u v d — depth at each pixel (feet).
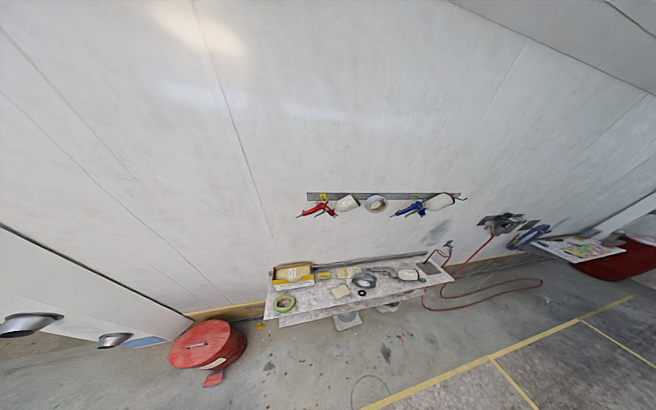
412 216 3.196
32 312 1.968
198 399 3.384
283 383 3.717
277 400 3.471
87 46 1.040
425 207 2.811
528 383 4.115
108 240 1.998
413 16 1.298
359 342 4.623
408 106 1.760
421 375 4.072
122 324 2.668
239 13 1.091
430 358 4.422
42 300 1.908
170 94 1.273
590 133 2.770
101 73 1.125
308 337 4.622
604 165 3.616
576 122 2.516
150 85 1.216
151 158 1.529
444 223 3.686
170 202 1.858
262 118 1.522
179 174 1.680
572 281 7.857
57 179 1.468
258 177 1.904
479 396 3.812
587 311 6.318
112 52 1.077
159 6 1.004
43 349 3.881
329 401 3.525
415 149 2.155
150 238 2.121
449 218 3.588
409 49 1.433
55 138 1.288
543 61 1.774
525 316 5.871
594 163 3.459
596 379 4.322
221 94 1.336
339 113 1.647
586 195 4.502
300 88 1.437
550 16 1.438
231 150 1.643
